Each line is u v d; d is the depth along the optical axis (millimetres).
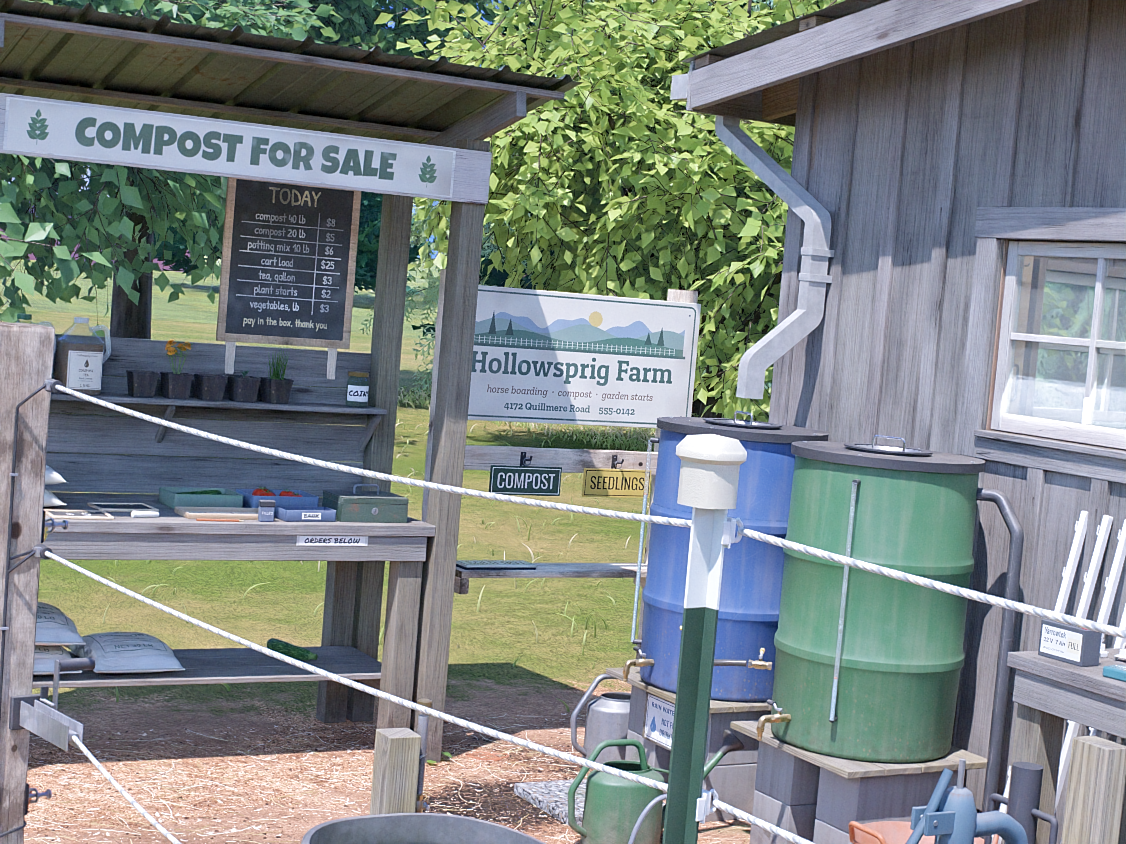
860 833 5082
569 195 16978
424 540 6409
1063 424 5474
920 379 5982
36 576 3210
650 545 6250
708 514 1887
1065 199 5438
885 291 6156
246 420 6754
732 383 16871
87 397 3050
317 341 6840
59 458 6431
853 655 5350
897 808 5407
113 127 5705
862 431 6262
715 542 1890
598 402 7070
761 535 1883
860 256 6309
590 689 6630
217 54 5745
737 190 18498
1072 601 5371
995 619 5654
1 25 5248
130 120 5728
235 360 6709
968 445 5765
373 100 6268
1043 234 5508
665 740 6205
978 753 5694
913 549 5321
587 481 7014
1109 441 5310
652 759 6307
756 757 6110
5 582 3169
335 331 6871
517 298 6856
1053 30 5531
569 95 16807
